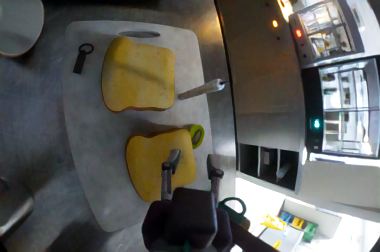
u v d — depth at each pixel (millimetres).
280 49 907
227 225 60
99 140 166
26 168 107
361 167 434
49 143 133
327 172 648
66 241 121
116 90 150
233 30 1319
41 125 127
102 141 168
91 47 156
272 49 995
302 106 809
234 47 1387
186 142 201
